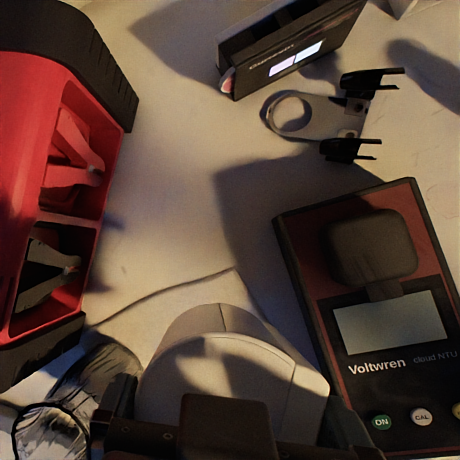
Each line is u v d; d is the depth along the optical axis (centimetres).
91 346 53.8
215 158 48.0
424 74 40.7
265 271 46.2
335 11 35.4
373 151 42.3
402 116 41.4
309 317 39.8
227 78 41.1
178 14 49.4
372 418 37.5
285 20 38.9
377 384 37.6
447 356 35.7
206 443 15.0
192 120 48.9
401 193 36.9
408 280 36.7
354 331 38.2
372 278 35.2
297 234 40.0
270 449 14.5
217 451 14.7
